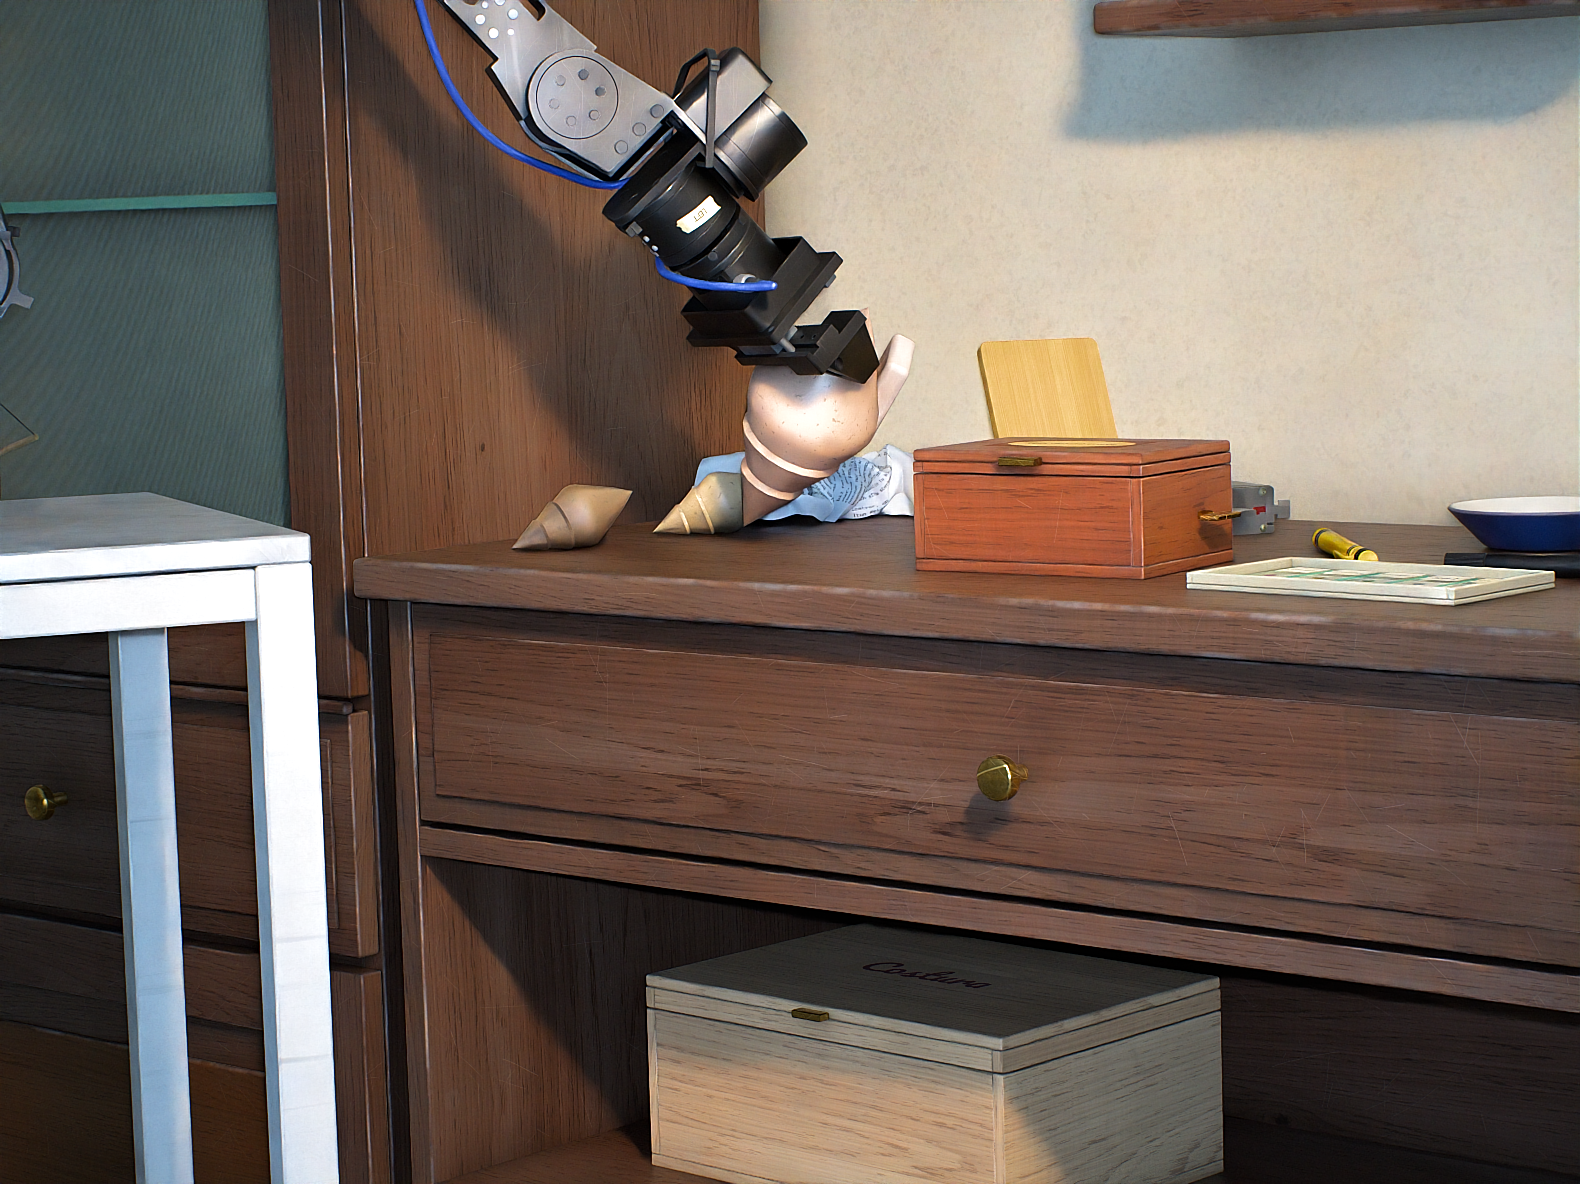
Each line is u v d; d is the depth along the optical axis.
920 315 2.531
